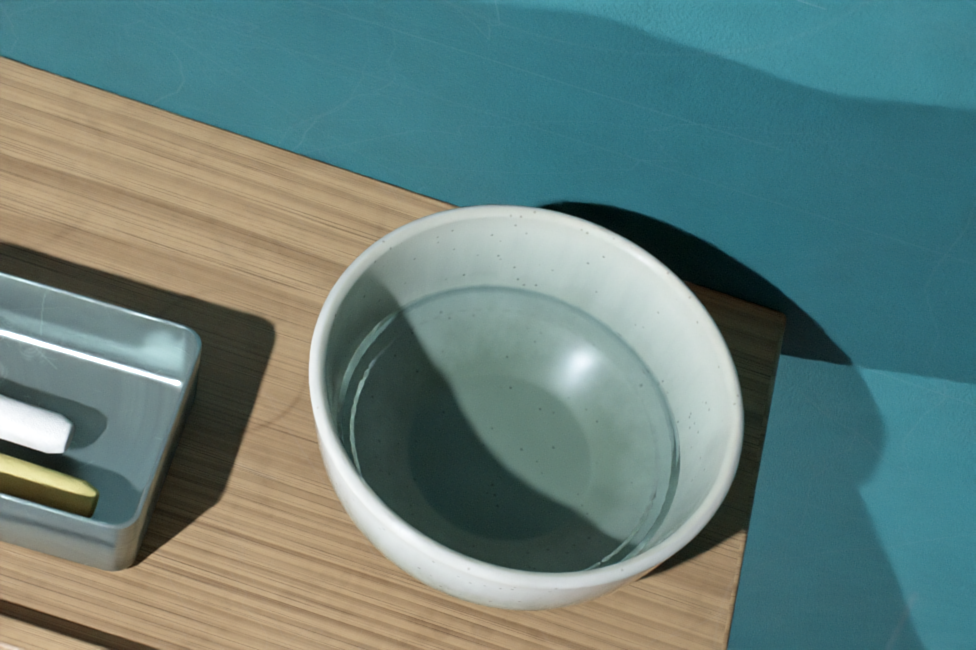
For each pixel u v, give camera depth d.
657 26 0.423
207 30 0.464
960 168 0.436
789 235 0.472
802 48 0.417
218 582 0.421
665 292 0.435
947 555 0.581
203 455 0.438
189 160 0.486
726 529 0.457
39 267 0.458
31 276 0.456
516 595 0.388
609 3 0.421
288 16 0.452
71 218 0.468
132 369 0.445
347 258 0.479
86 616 0.410
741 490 0.464
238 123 0.492
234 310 0.463
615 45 0.432
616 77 0.440
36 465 0.415
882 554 0.591
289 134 0.490
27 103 0.486
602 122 0.455
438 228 0.430
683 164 0.460
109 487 0.427
